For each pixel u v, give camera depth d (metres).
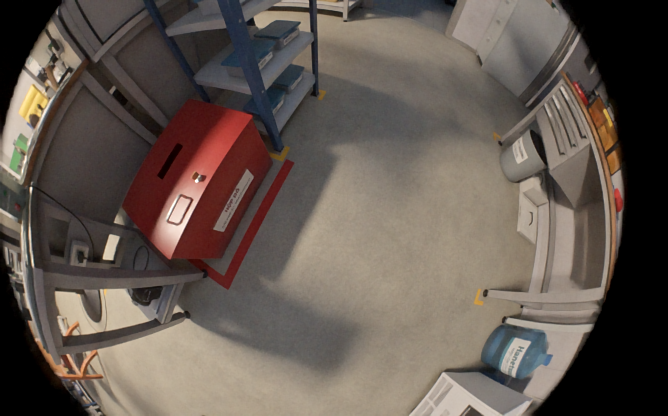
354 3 1.290
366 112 0.983
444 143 0.910
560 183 0.376
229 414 0.479
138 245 0.580
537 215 0.723
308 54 1.182
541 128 0.467
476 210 0.782
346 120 0.968
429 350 0.585
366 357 0.610
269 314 0.694
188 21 0.343
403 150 0.902
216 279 0.743
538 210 0.731
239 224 0.820
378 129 0.945
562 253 0.382
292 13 1.497
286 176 0.881
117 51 0.273
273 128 0.751
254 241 0.795
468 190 0.819
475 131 0.937
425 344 0.600
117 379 0.408
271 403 0.529
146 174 0.536
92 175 0.414
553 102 0.331
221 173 0.558
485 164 0.862
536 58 0.548
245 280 0.743
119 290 0.702
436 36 1.356
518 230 0.704
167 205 0.495
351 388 0.554
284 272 0.750
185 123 0.593
